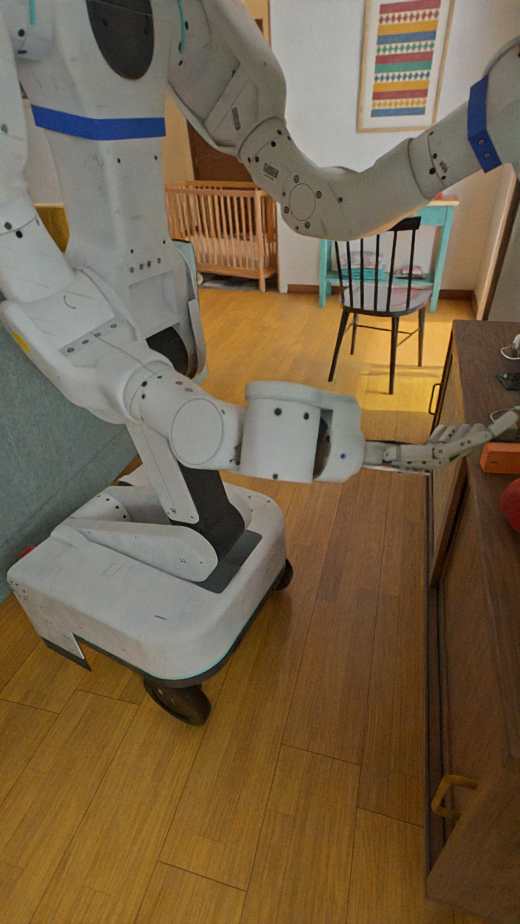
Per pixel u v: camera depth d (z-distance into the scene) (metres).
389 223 0.677
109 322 0.587
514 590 0.565
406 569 1.515
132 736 1.124
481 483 0.735
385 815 0.983
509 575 0.584
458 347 1.191
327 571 1.518
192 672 0.989
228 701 1.182
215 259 4.325
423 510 1.747
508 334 1.252
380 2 2.968
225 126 0.726
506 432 0.821
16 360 1.173
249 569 1.053
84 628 1.039
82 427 1.477
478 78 3.062
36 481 1.321
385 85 3.182
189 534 0.961
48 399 1.305
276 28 3.167
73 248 0.674
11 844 0.971
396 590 1.448
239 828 0.973
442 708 0.923
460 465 0.936
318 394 0.437
